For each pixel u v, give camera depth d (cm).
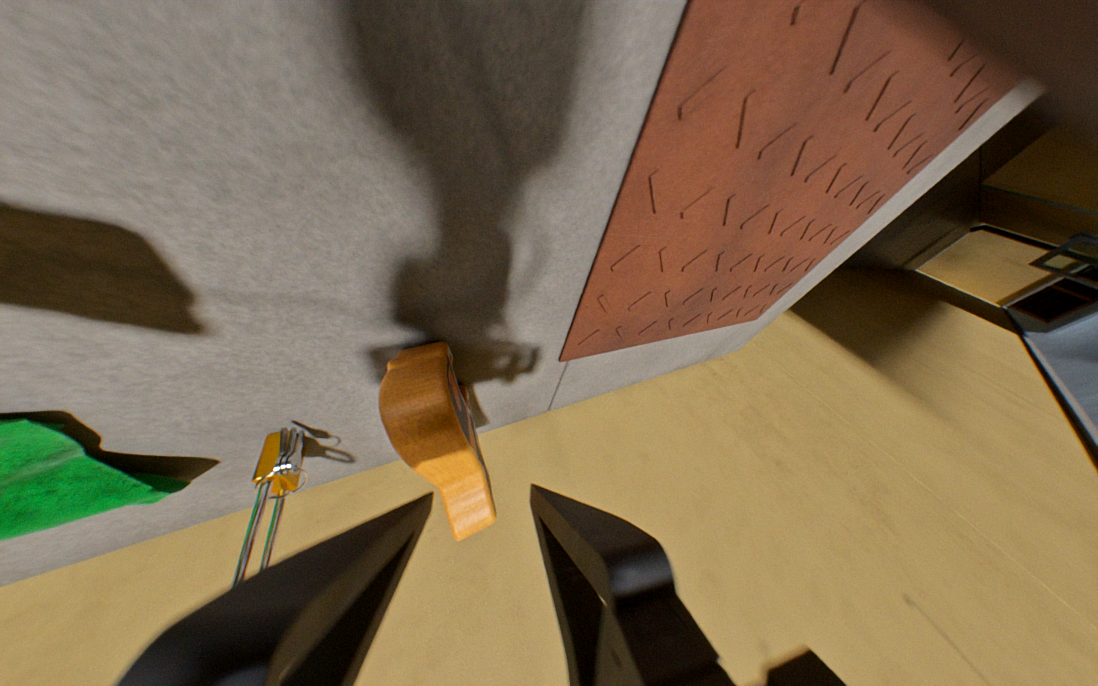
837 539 38.9
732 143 15.8
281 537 23.5
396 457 28.7
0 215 6.8
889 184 30.7
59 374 10.0
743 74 12.8
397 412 11.9
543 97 10.5
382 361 17.3
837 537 39.1
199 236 9.0
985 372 126.6
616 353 34.2
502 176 12.0
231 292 10.6
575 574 8.5
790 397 63.5
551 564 8.7
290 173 8.9
